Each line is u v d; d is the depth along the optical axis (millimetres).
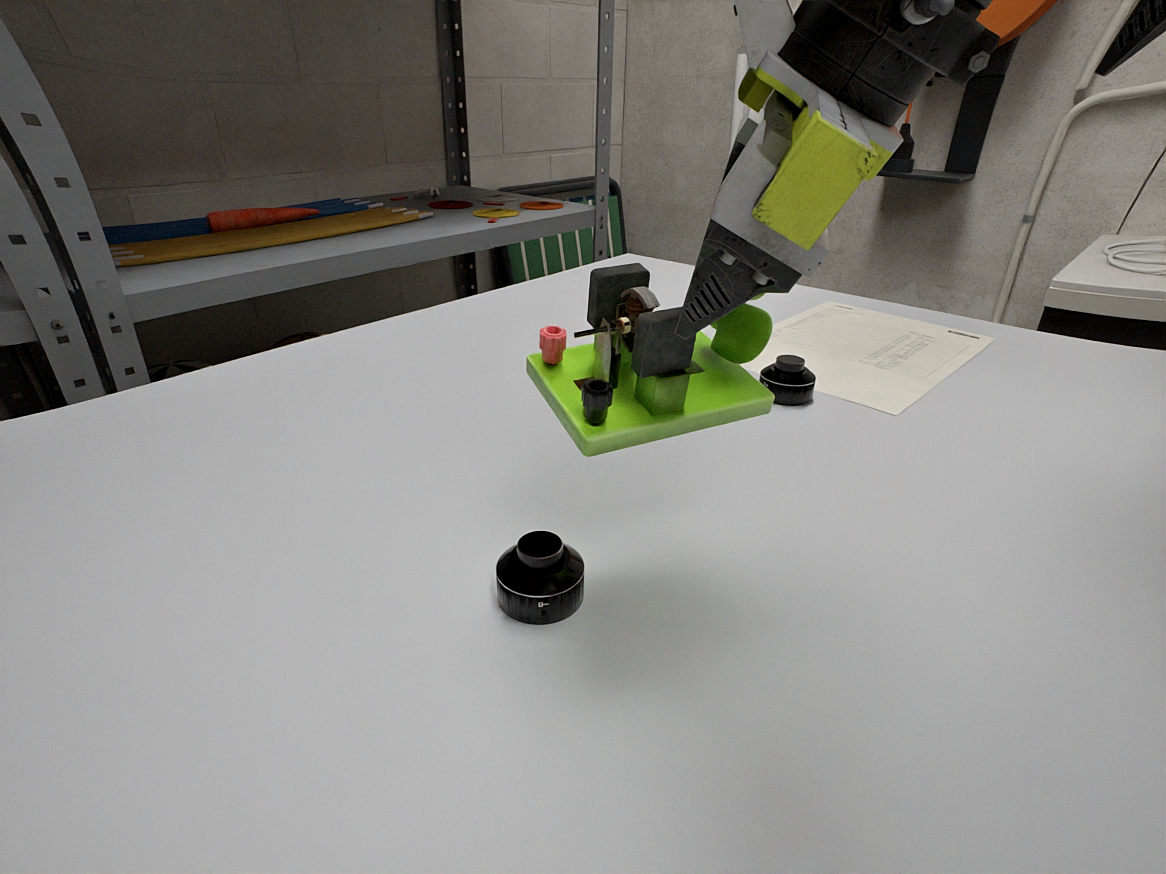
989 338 792
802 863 256
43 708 318
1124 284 986
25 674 336
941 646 356
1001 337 798
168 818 270
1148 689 337
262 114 1209
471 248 1101
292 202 1301
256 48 1169
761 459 532
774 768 292
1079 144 1299
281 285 885
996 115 1359
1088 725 315
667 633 362
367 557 417
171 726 307
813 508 471
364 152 1378
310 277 911
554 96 1711
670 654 349
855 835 266
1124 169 1276
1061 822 276
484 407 611
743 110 1575
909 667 343
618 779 286
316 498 475
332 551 422
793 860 257
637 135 1917
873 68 236
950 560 421
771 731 309
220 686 327
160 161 1115
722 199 225
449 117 1493
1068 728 313
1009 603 386
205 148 1158
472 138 1565
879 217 1568
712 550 427
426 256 1041
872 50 232
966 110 1378
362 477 501
